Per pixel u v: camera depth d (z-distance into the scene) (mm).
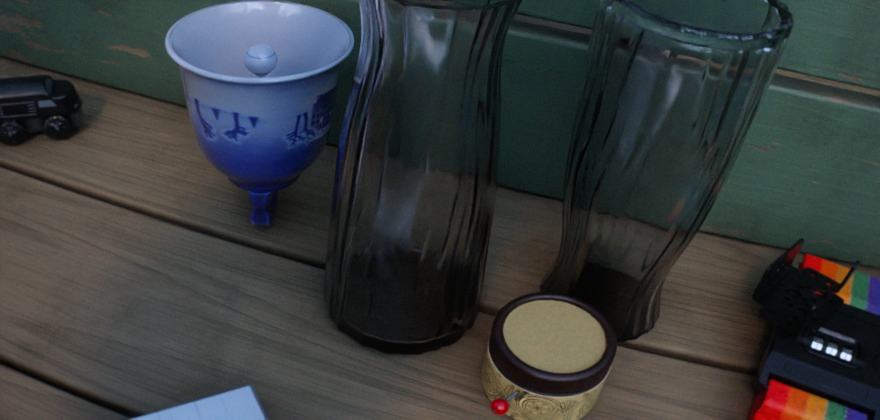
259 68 389
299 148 392
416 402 344
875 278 415
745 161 444
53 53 547
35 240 403
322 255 425
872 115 409
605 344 342
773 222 460
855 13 384
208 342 359
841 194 438
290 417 328
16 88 461
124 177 463
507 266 435
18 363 330
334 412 333
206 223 436
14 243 398
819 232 455
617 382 367
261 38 431
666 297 424
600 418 346
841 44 394
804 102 416
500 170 492
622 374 372
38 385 319
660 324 405
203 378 340
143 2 500
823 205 445
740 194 456
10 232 405
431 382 356
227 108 364
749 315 416
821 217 449
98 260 397
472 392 353
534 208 486
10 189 437
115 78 542
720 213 466
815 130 422
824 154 428
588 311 358
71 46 539
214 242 424
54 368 330
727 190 457
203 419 305
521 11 433
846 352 358
